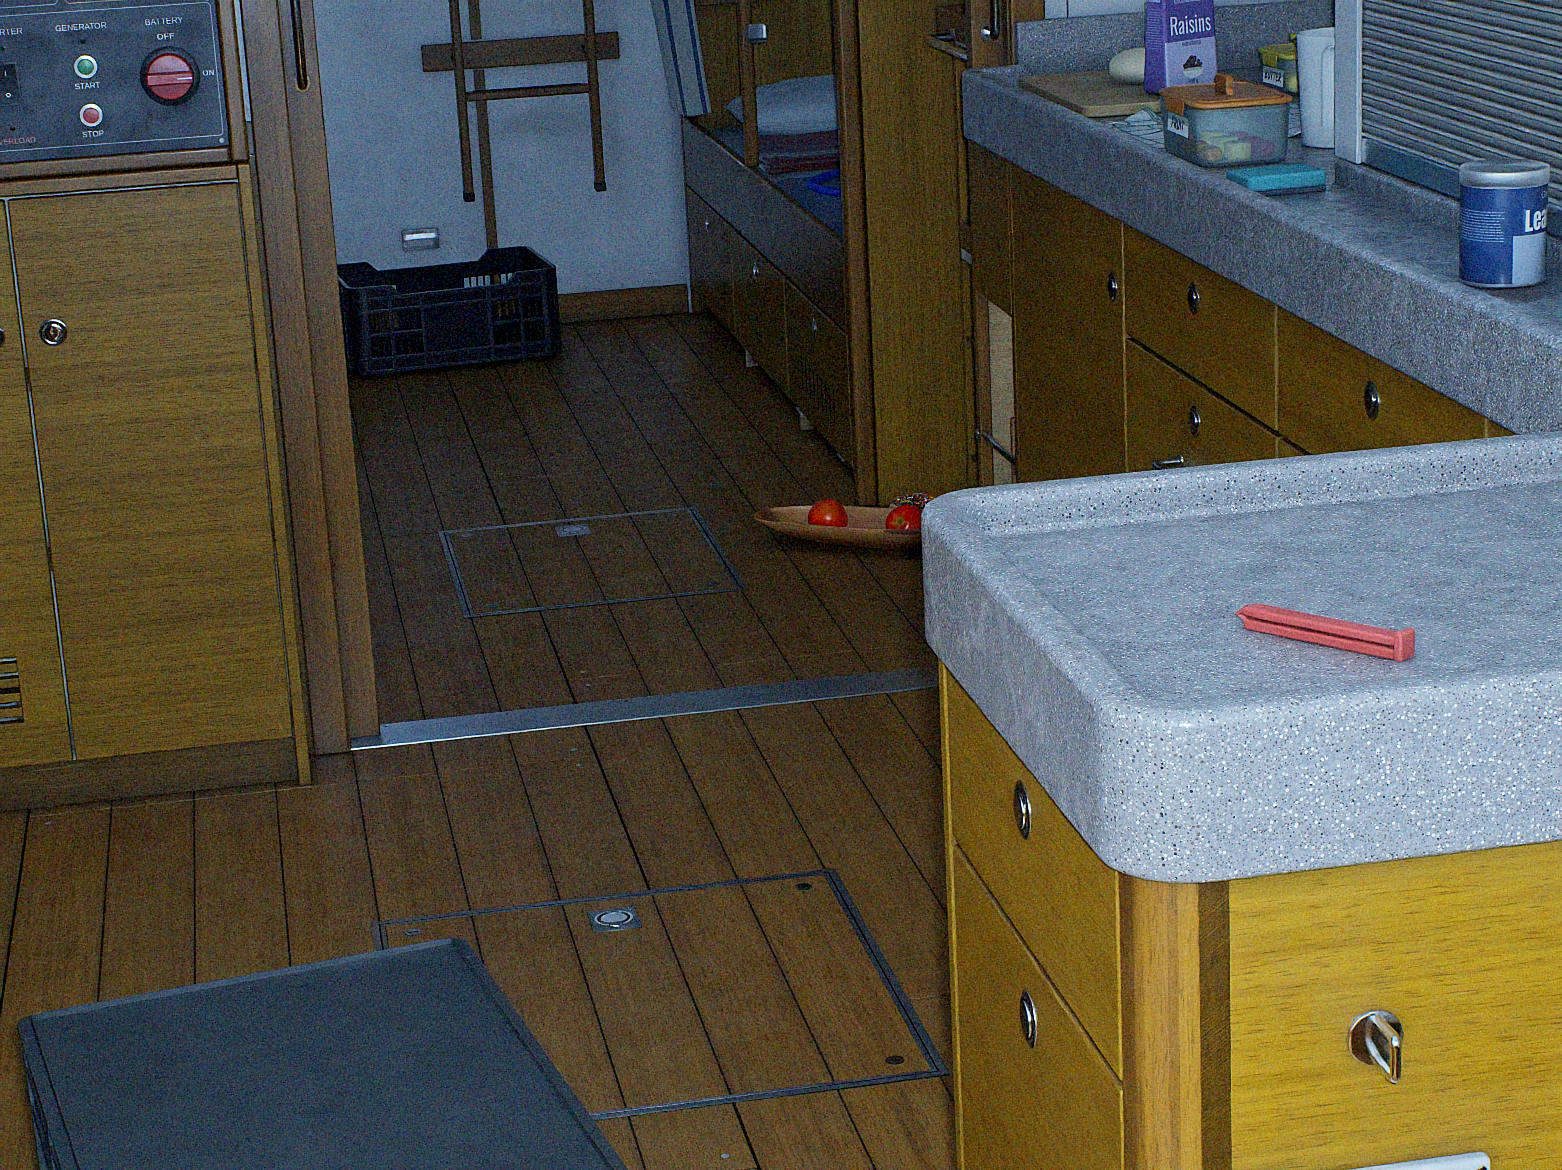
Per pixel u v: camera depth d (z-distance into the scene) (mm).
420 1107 2428
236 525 4299
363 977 2683
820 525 5456
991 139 4273
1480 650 1819
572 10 7397
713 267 7215
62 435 4220
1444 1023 1740
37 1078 2516
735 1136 3280
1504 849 1716
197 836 4243
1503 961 1736
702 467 6119
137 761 4396
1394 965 1723
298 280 4347
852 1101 3347
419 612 5239
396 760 4508
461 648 5027
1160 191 3517
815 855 4057
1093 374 3930
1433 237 3115
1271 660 1821
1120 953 1741
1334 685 1771
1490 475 2173
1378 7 3315
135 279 4180
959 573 1984
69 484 4240
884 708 4624
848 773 4356
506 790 4360
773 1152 3240
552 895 3968
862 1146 3243
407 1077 2482
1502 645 1826
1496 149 3043
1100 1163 1834
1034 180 4124
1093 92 4199
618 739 4548
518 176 7482
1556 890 1729
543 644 5025
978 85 4316
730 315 7034
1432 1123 1756
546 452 6307
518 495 5977
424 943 2737
